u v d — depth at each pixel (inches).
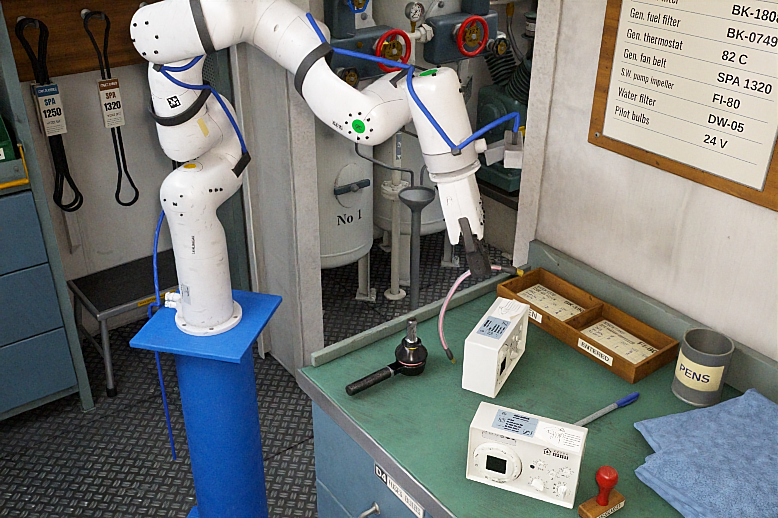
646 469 41.13
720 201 46.28
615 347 51.38
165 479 90.04
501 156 42.41
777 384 45.65
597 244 55.05
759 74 41.46
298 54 42.83
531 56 123.11
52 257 89.43
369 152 111.20
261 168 95.63
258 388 104.63
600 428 44.82
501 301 49.97
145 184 110.81
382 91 41.48
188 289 55.61
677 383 47.18
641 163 50.02
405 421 45.21
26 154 83.18
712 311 48.98
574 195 55.45
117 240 111.59
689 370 45.96
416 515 42.56
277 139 89.93
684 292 50.27
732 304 47.68
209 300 56.04
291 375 107.15
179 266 55.11
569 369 49.67
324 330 116.77
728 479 39.64
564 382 48.50
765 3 40.14
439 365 49.93
